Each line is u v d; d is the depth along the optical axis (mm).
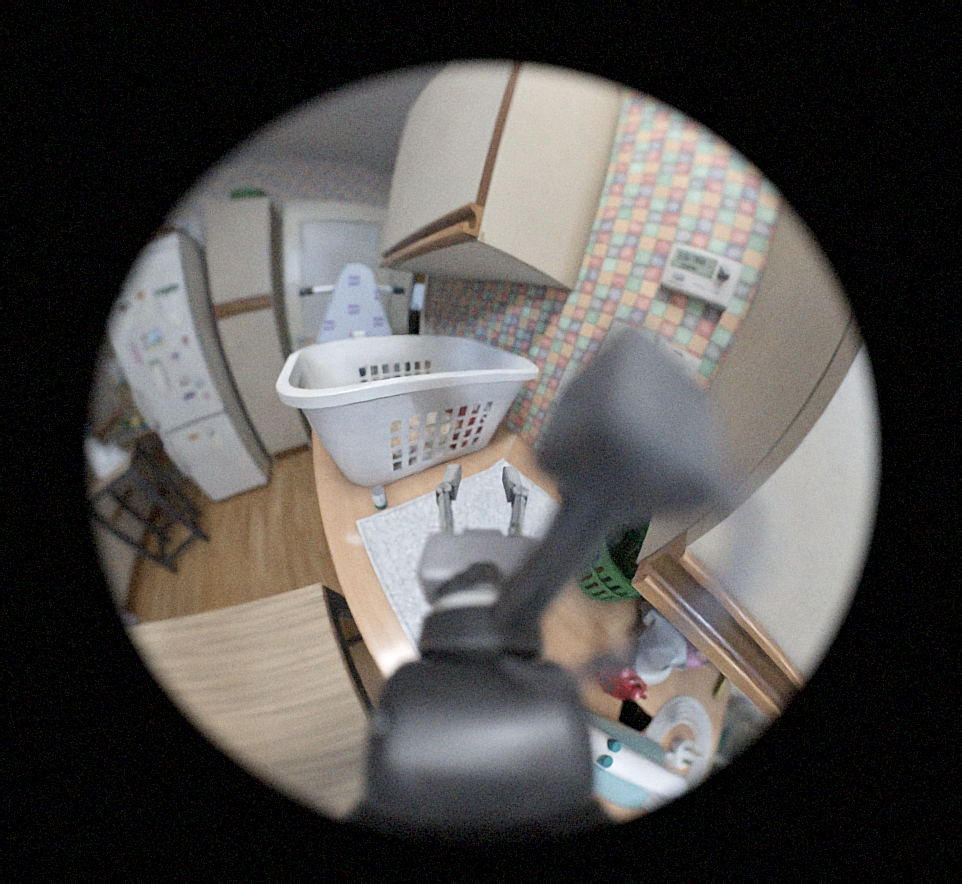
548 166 129
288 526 969
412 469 428
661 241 180
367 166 490
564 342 440
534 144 95
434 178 167
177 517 411
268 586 658
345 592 229
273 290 666
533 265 267
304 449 1468
